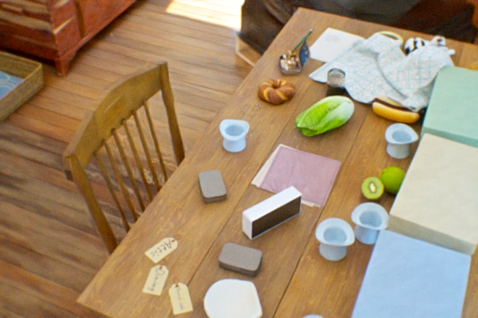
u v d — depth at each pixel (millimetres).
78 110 3016
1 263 2309
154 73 1593
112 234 1504
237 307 1268
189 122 2944
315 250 1395
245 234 1431
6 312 2148
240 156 1635
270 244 1408
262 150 1653
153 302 1291
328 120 1664
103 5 3395
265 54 2011
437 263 1222
